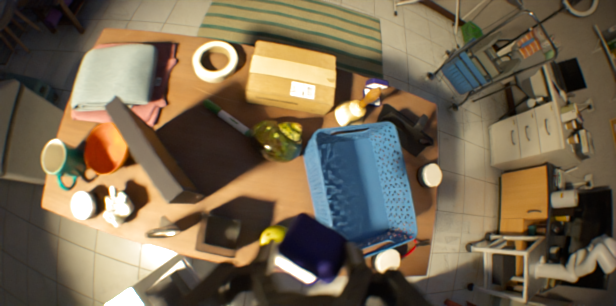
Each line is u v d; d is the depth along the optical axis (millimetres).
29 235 828
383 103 658
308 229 185
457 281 1448
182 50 550
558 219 1118
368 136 599
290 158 507
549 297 1119
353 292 111
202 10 1371
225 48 552
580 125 1103
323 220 492
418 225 614
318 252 166
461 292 1442
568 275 732
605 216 772
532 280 957
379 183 601
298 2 1550
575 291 905
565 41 1232
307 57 549
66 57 1074
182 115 522
